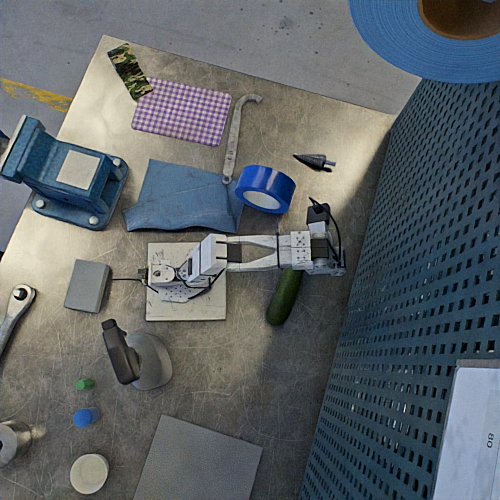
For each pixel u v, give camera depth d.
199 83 1.025
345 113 1.011
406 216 0.671
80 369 0.874
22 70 2.050
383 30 0.322
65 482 0.827
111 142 0.988
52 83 2.036
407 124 0.858
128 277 0.918
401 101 2.033
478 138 0.483
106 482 0.828
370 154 0.988
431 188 0.593
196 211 0.942
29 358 0.878
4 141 0.892
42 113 2.000
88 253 0.929
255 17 2.130
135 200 0.957
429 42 0.320
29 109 2.004
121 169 0.954
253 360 0.882
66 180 0.844
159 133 0.992
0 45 2.080
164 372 0.774
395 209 0.752
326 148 0.990
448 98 0.640
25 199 1.904
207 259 0.671
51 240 0.935
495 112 0.459
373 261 0.796
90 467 0.830
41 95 2.020
